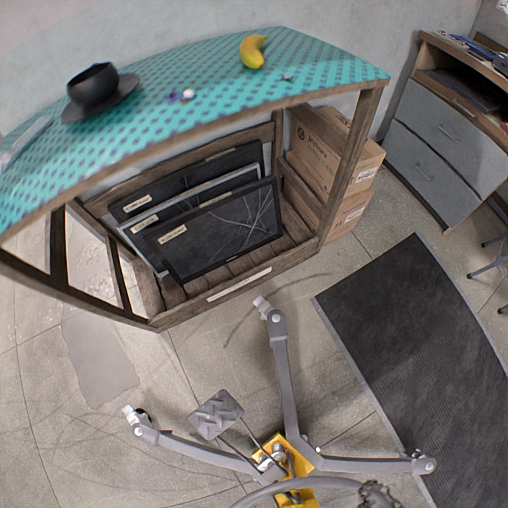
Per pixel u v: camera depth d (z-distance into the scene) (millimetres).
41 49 280
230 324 882
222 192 771
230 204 740
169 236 714
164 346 851
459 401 644
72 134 289
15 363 799
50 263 390
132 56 406
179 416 727
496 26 504
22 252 1106
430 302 851
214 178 789
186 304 775
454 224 883
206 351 838
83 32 305
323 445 652
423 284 890
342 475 588
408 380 722
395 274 923
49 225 434
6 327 887
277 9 439
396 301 870
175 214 746
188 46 425
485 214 1034
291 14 462
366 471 519
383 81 324
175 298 879
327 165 701
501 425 540
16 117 351
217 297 844
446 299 847
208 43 423
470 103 606
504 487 386
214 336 863
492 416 573
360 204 822
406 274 918
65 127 305
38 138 307
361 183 734
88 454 633
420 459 500
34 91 337
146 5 323
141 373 803
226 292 844
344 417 693
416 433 620
